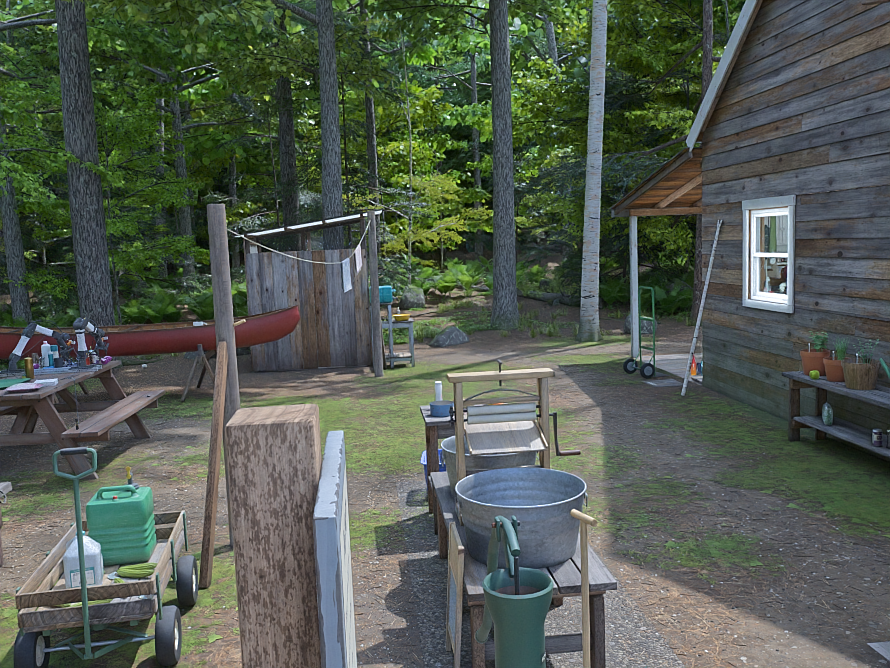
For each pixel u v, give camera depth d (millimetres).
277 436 800
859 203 6346
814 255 7006
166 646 3429
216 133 30918
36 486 6383
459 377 3773
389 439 7461
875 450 5700
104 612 3330
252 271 11684
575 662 3425
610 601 3983
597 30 13108
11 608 4171
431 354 13041
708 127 8974
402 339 14583
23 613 3274
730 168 8497
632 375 10350
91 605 3324
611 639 3608
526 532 3230
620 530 4935
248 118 25487
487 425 3926
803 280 7207
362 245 11841
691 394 8991
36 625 3286
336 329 11915
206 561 4349
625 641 3585
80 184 12417
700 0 18773
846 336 6613
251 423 798
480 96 47867
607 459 6514
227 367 4774
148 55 15624
